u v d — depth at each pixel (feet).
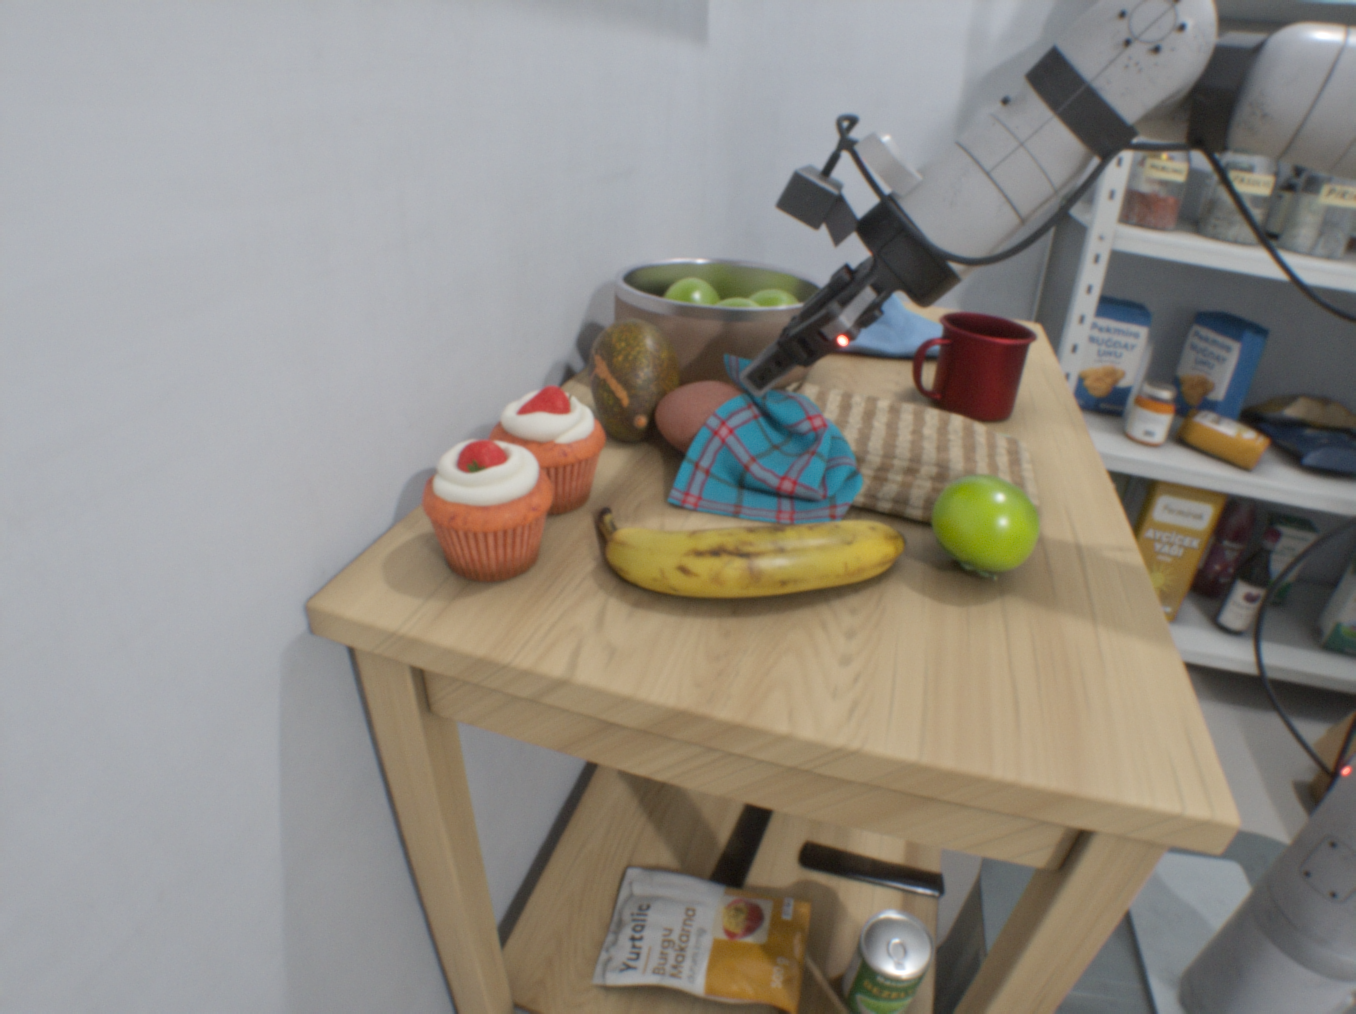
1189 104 1.361
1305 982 1.726
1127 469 4.127
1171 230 3.827
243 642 1.270
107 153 0.852
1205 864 2.490
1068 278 4.897
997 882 2.488
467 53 1.555
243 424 1.189
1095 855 1.165
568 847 2.935
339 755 1.605
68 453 0.887
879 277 1.533
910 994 2.247
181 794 1.162
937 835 1.290
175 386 1.038
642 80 2.558
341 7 1.171
